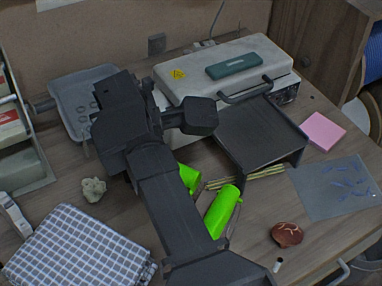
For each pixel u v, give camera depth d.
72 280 0.572
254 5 1.092
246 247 0.694
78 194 0.744
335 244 0.703
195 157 0.813
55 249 0.598
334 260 0.761
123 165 0.471
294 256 0.686
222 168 0.799
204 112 0.583
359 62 0.990
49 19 0.818
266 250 0.692
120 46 0.960
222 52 0.835
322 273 0.783
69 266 0.582
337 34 0.950
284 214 0.739
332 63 1.001
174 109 0.591
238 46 0.851
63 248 0.600
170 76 0.779
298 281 0.672
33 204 0.724
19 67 0.853
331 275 1.095
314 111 0.913
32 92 0.914
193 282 0.358
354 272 1.382
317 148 0.843
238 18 1.095
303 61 1.068
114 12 0.889
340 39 0.948
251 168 0.710
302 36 1.056
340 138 0.859
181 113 0.579
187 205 0.414
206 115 0.582
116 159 0.458
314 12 0.986
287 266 0.674
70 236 0.616
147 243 0.690
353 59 0.937
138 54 1.005
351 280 1.448
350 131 0.880
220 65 0.785
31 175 0.733
